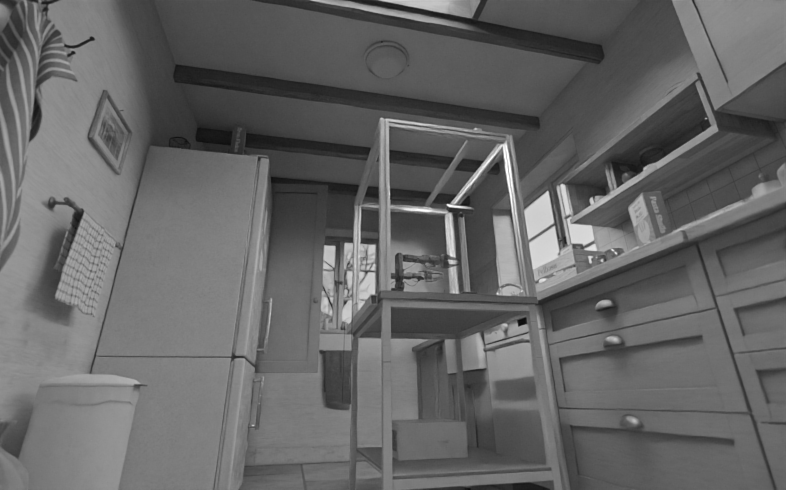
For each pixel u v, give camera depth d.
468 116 2.954
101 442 1.294
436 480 1.379
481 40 2.310
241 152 2.429
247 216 2.205
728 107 1.395
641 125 1.790
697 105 1.671
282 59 2.551
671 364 1.221
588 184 2.284
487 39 2.303
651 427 1.264
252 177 2.298
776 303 0.965
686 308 1.179
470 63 2.600
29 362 1.373
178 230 2.096
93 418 1.293
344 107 2.979
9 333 1.267
